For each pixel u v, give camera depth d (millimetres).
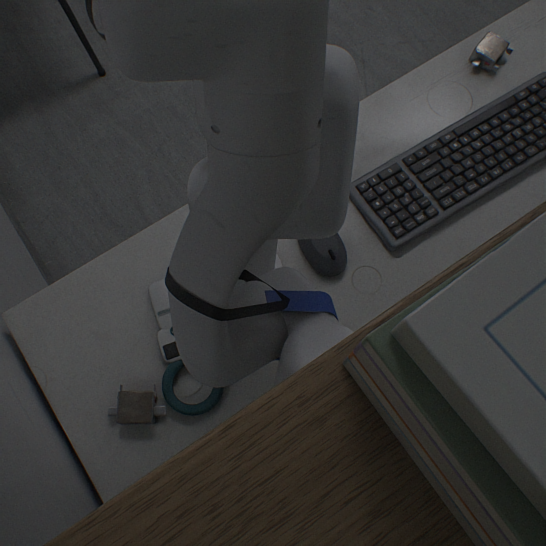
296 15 318
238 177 376
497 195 887
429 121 932
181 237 416
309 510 190
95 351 805
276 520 189
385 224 850
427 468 184
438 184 867
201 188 547
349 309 825
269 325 454
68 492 683
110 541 187
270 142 357
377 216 856
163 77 343
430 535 187
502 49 944
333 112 482
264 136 355
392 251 856
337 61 477
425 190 871
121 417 746
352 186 877
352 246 858
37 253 1659
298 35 325
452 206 859
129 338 811
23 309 826
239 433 198
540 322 147
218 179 390
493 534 161
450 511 190
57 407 779
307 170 383
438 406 156
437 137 907
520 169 880
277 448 196
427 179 873
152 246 859
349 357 192
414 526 188
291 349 432
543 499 139
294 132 359
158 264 849
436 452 165
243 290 470
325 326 450
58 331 815
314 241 824
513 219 873
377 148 915
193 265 399
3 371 728
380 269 846
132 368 797
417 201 858
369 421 199
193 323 416
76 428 770
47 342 809
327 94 475
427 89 954
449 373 143
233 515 189
